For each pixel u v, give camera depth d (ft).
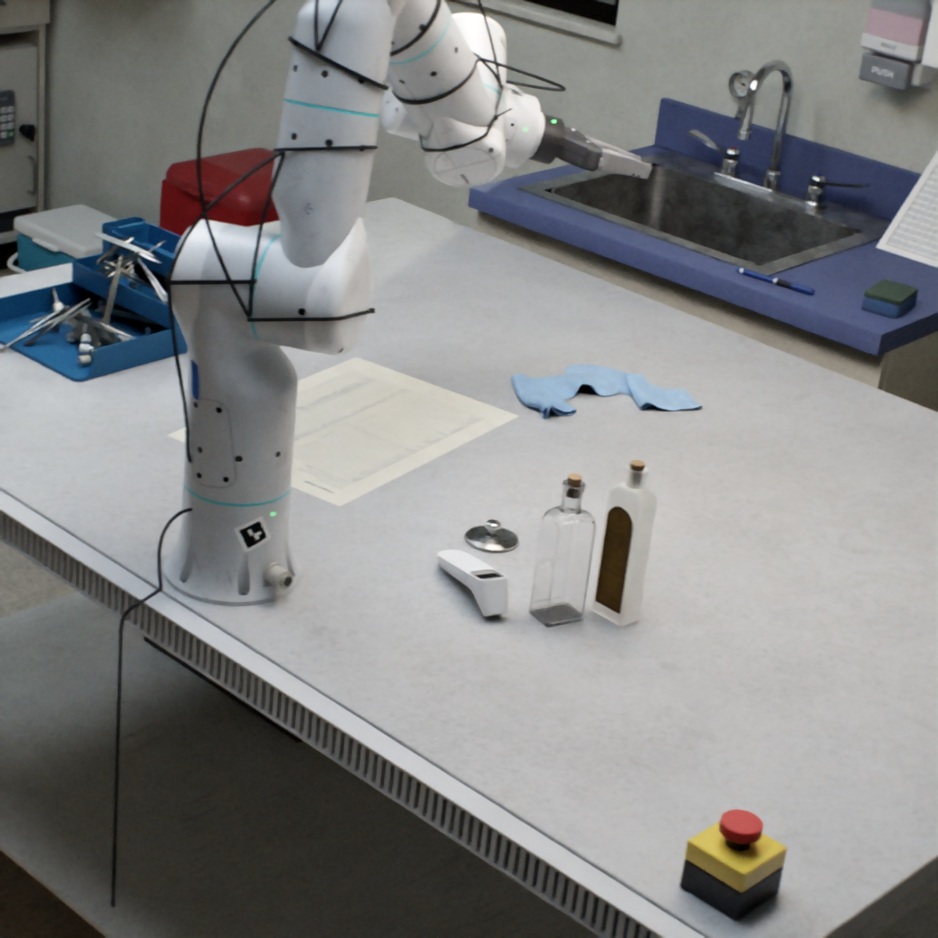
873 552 8.296
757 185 12.537
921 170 12.139
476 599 7.441
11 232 18.065
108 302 9.552
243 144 16.247
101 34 17.109
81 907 8.812
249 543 7.298
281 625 7.238
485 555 7.912
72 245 16.516
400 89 7.526
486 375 9.663
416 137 8.285
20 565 13.180
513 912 9.092
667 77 13.231
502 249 11.462
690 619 7.597
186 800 9.634
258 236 6.801
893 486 8.939
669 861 6.147
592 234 11.480
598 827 6.275
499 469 8.676
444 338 10.063
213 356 7.000
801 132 12.643
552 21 13.669
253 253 6.882
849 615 7.759
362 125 6.770
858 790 6.622
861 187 12.084
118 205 17.570
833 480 8.933
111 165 17.489
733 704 7.051
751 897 5.916
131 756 9.930
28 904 9.983
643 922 5.870
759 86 11.963
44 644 10.828
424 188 15.001
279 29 15.610
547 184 12.220
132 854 9.200
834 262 11.400
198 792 9.705
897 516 8.649
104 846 9.234
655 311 10.756
